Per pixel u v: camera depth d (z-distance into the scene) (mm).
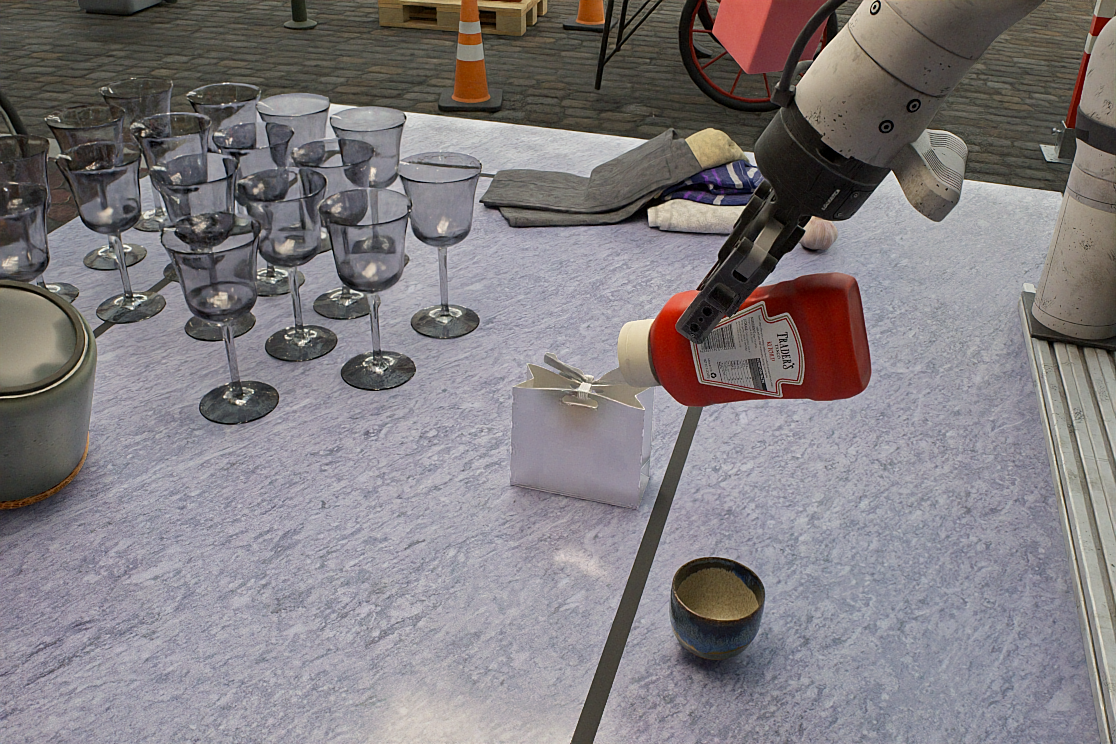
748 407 1005
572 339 1109
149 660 712
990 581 802
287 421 965
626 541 834
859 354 665
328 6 5977
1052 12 6463
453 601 771
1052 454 931
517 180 1445
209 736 660
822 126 575
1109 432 930
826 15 524
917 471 923
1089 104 984
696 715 686
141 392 1000
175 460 909
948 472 923
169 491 872
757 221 615
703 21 5115
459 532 838
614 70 4927
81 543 813
